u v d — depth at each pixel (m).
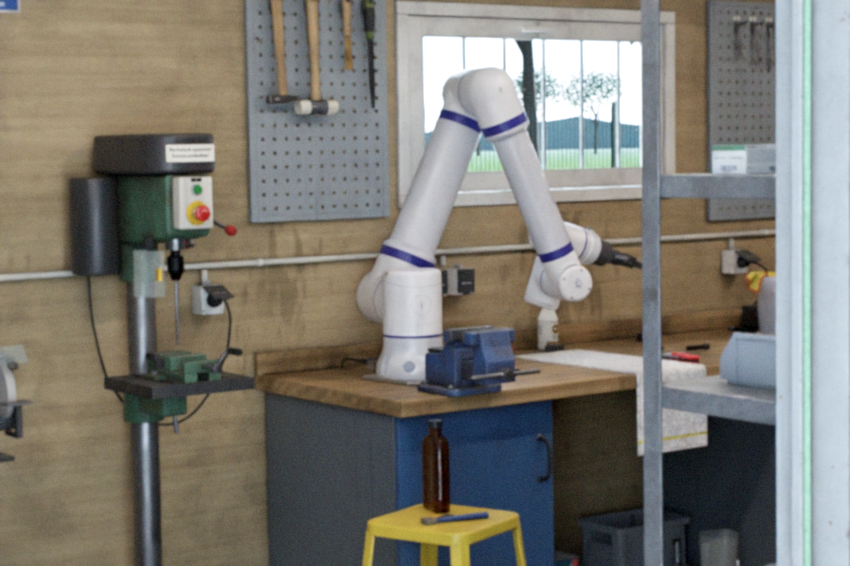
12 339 4.483
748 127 5.956
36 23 4.478
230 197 4.829
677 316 5.790
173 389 4.247
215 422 4.838
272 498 4.887
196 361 4.294
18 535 4.519
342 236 5.049
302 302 4.981
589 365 4.943
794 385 2.011
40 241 4.514
